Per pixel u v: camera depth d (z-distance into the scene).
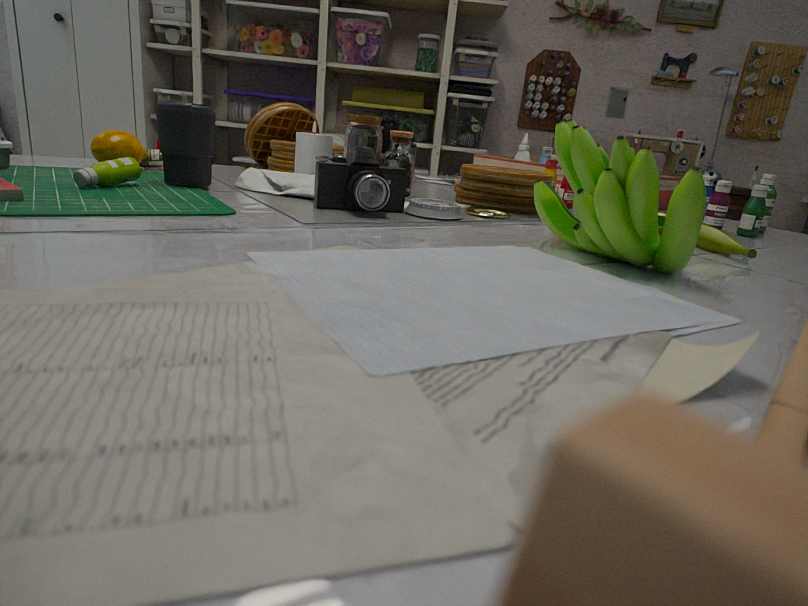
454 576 0.165
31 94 2.502
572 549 0.061
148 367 0.269
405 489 0.199
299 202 0.832
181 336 0.308
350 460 0.212
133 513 0.174
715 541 0.051
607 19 2.584
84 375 0.256
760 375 0.349
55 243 0.474
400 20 2.654
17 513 0.169
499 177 0.913
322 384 0.268
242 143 2.870
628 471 0.059
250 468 0.201
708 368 0.332
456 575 0.165
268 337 0.319
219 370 0.271
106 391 0.244
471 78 2.435
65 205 0.624
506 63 2.701
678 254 0.568
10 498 0.175
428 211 0.804
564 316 0.413
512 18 2.635
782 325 0.465
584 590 0.060
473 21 2.645
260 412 0.239
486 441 0.236
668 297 0.511
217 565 0.158
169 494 0.184
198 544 0.165
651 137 2.544
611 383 0.308
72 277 0.394
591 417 0.068
